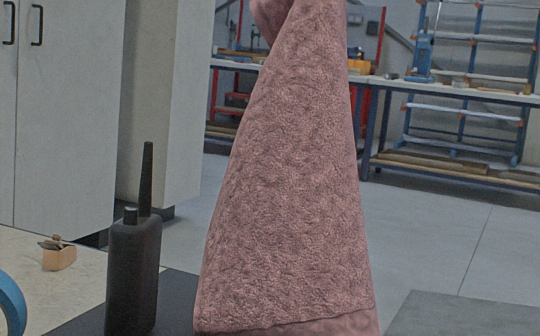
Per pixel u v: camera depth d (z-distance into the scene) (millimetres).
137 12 3439
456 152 7289
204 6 3584
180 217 3918
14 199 2504
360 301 554
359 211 565
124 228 570
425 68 5494
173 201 3632
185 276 779
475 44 7279
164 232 3602
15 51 2380
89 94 2808
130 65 3502
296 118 569
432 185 5598
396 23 7923
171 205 3619
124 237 569
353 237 557
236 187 604
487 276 3396
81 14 2675
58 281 725
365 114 7968
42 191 2639
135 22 3453
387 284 3140
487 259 3684
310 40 570
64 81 2649
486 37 7205
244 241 588
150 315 616
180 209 4091
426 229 4185
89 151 2874
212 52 6292
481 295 3116
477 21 7301
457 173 5153
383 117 5819
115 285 580
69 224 2832
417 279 3249
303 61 570
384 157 5433
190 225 3777
